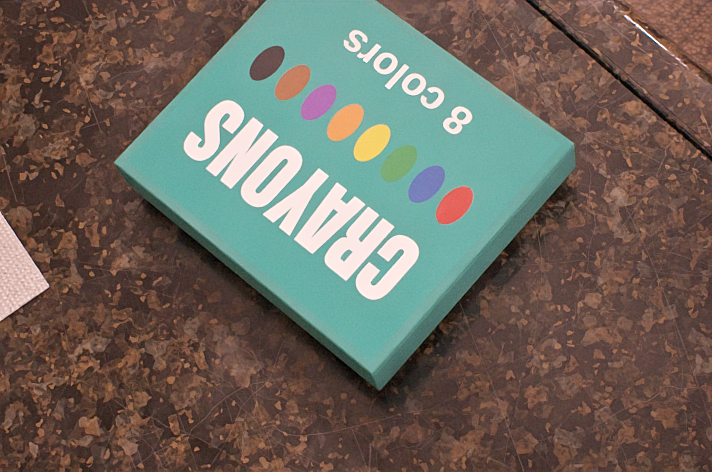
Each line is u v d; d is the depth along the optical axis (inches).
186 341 20.43
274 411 19.96
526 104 20.90
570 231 20.24
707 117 20.77
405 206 19.62
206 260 20.76
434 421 19.65
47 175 21.48
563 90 20.90
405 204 19.63
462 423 19.60
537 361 19.74
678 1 55.95
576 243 20.18
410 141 19.90
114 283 20.83
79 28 22.17
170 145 20.32
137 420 20.16
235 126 20.29
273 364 20.17
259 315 20.41
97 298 20.79
